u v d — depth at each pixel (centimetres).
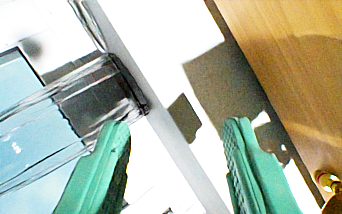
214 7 18.5
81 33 23.4
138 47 12.4
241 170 6.7
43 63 23.0
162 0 16.7
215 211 19.4
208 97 17.4
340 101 12.5
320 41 11.5
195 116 13.4
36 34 23.1
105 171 7.2
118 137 9.0
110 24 12.4
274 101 17.4
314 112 14.5
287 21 12.4
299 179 20.3
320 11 10.6
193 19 17.6
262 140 19.1
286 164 19.9
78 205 6.1
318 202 21.0
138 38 12.5
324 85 12.7
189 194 26.3
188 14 17.4
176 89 13.1
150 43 12.8
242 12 14.9
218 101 17.7
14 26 22.3
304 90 14.2
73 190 6.5
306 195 20.5
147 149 24.9
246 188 6.2
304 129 16.3
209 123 17.1
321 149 15.9
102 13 12.6
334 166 15.8
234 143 8.0
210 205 20.0
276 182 6.1
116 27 12.1
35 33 23.1
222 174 13.7
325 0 10.2
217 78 17.9
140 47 12.5
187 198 26.1
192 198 26.4
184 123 13.1
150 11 16.2
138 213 25.2
